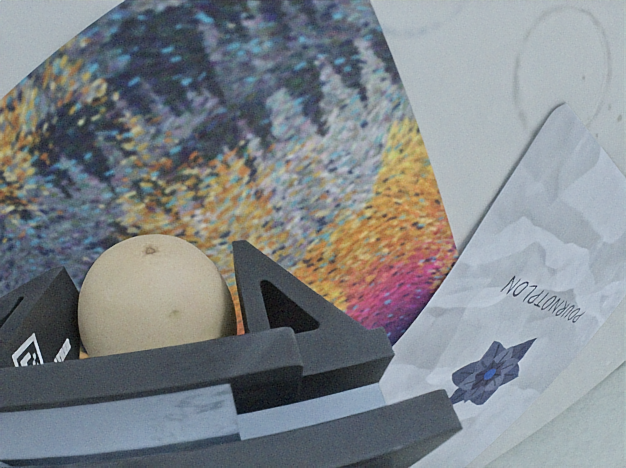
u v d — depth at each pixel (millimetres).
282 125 115
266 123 114
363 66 112
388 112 122
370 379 98
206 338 100
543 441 398
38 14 80
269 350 61
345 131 122
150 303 91
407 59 116
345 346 90
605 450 349
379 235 147
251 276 103
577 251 193
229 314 109
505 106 135
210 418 55
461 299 179
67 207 108
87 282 94
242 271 104
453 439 271
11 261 111
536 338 228
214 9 92
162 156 110
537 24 119
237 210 126
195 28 94
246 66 103
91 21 86
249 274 103
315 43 105
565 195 166
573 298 218
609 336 274
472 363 218
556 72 132
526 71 129
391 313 172
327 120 118
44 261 115
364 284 158
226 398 57
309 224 136
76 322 102
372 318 170
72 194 107
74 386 52
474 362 218
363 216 141
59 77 89
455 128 134
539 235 176
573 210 174
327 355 88
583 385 312
